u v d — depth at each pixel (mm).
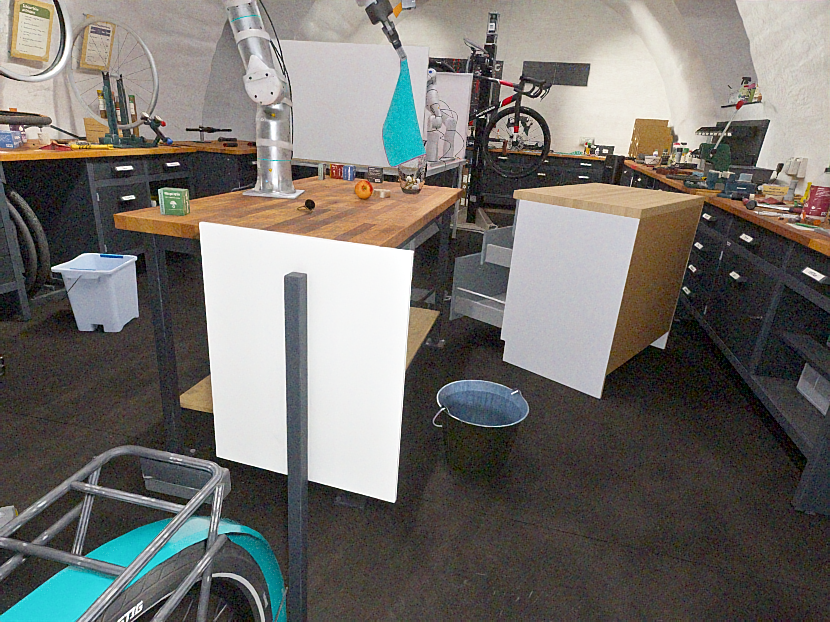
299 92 3744
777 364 2227
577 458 1968
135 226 1456
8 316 2843
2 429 1905
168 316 1623
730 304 2572
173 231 1433
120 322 2754
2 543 431
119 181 3257
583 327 2399
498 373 2596
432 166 4087
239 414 847
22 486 1640
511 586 1403
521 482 1811
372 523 1580
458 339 2971
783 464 2037
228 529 621
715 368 2844
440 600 1346
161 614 432
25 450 1803
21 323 2770
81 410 2047
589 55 7391
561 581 1431
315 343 761
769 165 4170
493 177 7567
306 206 1689
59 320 2838
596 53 7364
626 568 1492
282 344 778
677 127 7077
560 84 7562
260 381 813
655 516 1702
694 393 2545
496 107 5279
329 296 729
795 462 2057
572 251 2354
